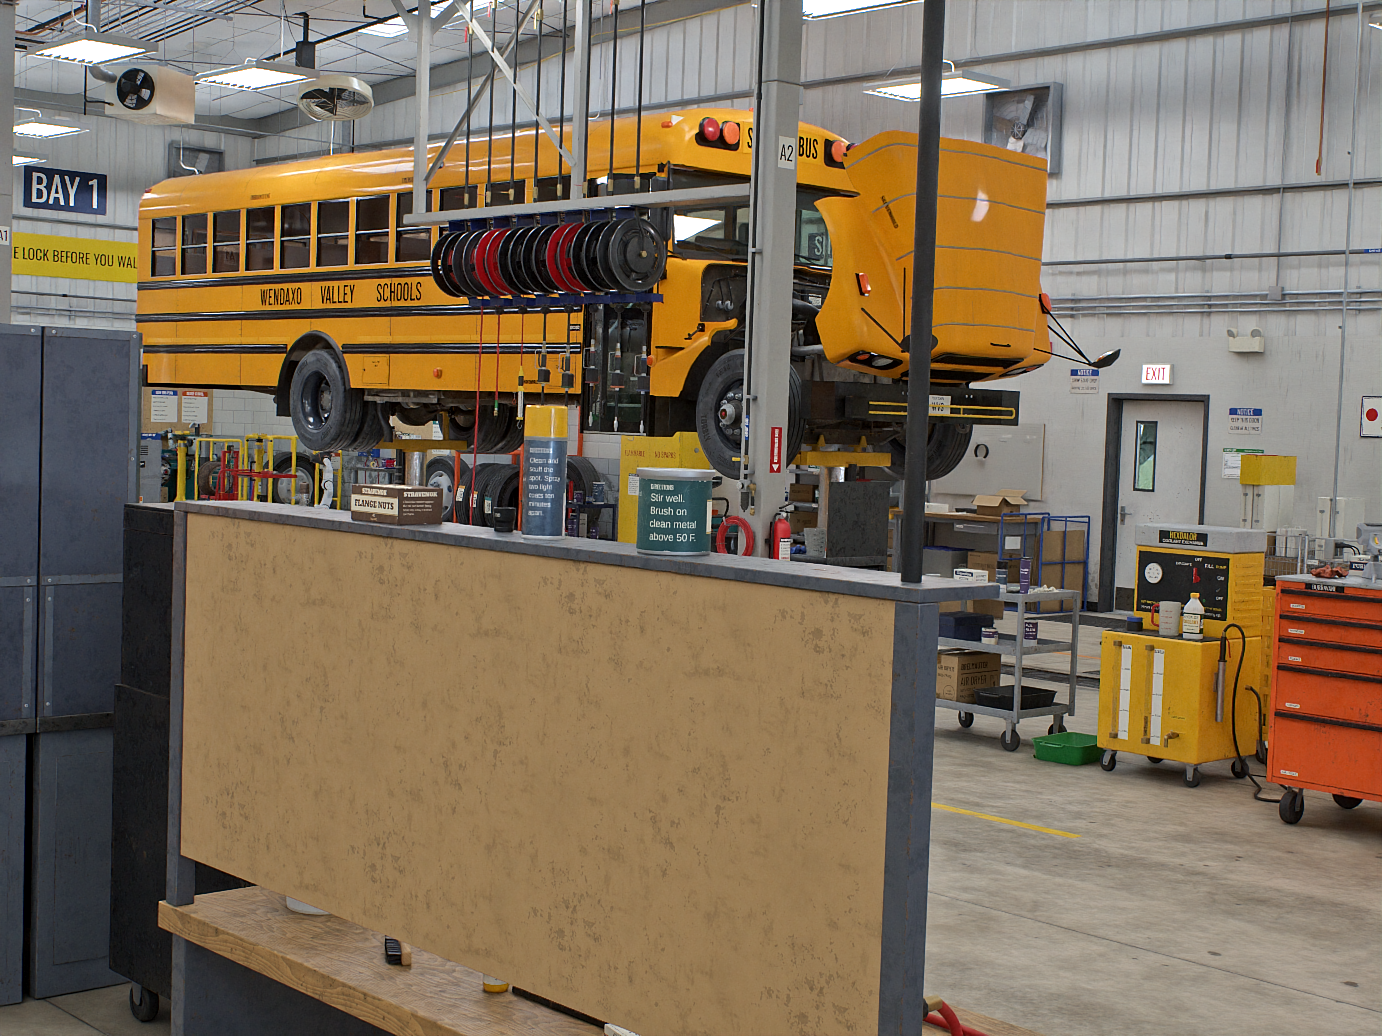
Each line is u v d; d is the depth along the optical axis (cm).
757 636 252.2
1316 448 1749.1
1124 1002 618.9
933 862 806.3
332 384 1908.9
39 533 572.6
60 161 2886.5
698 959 261.2
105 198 2937.7
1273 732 911.8
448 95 2723.0
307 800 333.7
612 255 1344.6
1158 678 1003.7
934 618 233.1
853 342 1405.4
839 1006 242.1
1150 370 1871.4
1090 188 1926.6
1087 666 1485.7
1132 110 1891.1
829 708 242.9
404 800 312.1
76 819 586.8
